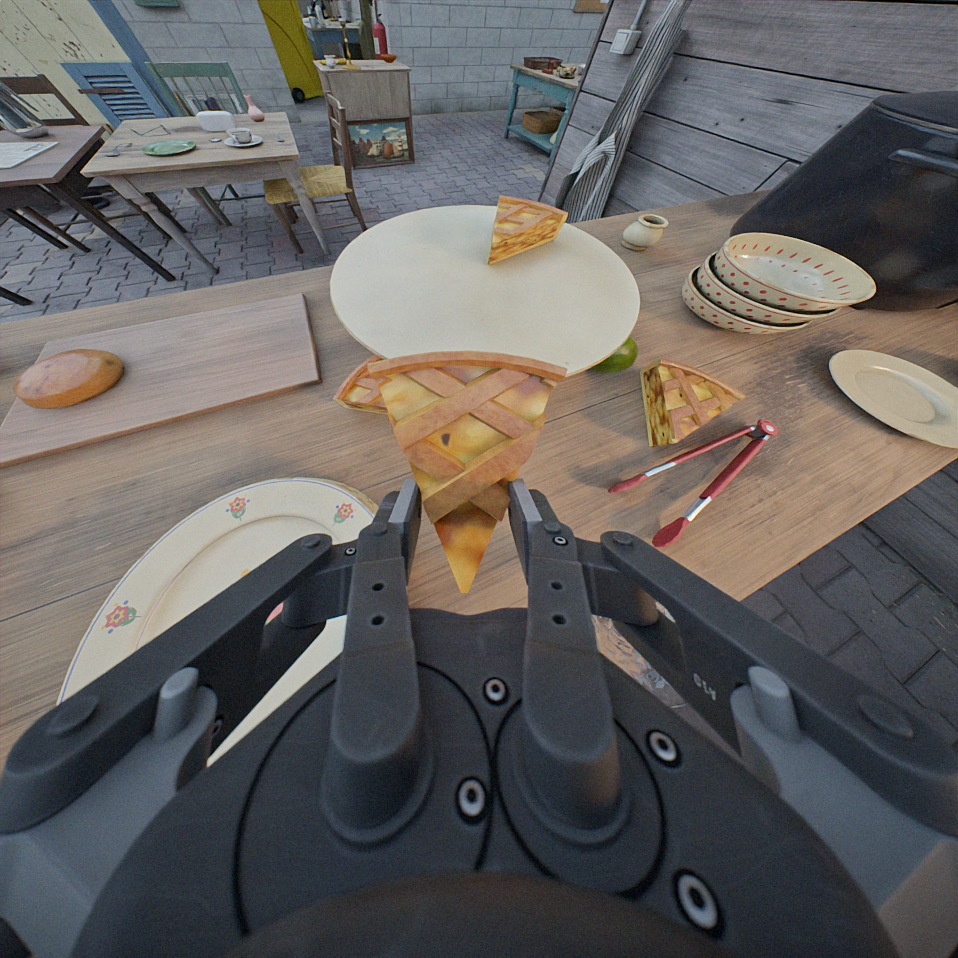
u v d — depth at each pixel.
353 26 4.287
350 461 0.326
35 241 1.862
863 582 0.889
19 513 0.285
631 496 0.312
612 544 0.090
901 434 0.368
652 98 1.121
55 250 1.811
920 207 0.396
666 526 0.292
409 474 0.319
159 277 1.680
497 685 0.054
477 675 0.056
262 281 0.516
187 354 0.393
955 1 0.607
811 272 0.433
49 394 0.319
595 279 0.365
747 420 0.374
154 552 0.231
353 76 2.230
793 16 0.761
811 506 0.312
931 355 0.455
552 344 0.295
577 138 1.487
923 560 0.884
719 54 0.911
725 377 0.415
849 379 0.402
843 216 0.457
